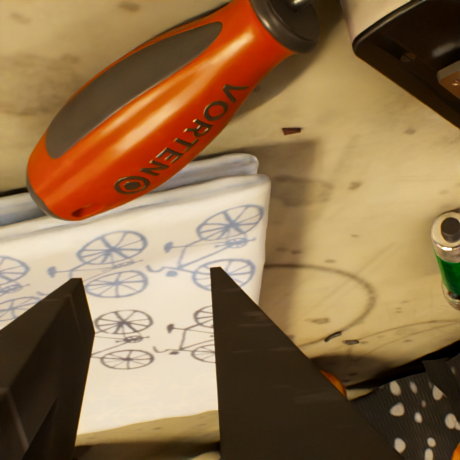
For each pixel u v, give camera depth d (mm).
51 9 195
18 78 213
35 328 130
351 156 274
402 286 371
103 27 203
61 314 135
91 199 213
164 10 203
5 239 240
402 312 398
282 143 260
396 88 247
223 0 203
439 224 317
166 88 194
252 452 100
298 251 324
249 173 255
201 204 244
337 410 105
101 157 204
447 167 291
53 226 243
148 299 295
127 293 290
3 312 279
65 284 142
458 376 428
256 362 116
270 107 244
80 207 217
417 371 480
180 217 246
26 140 235
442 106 220
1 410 114
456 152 284
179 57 192
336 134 262
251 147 259
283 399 108
